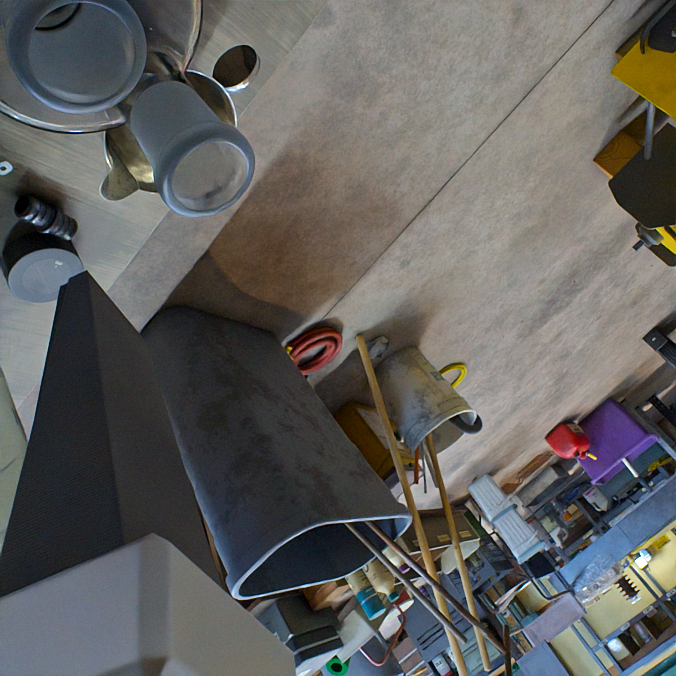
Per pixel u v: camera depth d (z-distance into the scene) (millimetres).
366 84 1619
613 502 7295
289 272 1979
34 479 66
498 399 3828
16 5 178
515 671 4860
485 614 4939
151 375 98
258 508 1457
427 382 2615
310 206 1823
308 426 1790
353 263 2120
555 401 4487
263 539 1415
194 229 1657
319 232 1922
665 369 5565
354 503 1618
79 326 85
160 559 50
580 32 1906
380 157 1833
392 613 2716
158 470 76
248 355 1872
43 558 58
